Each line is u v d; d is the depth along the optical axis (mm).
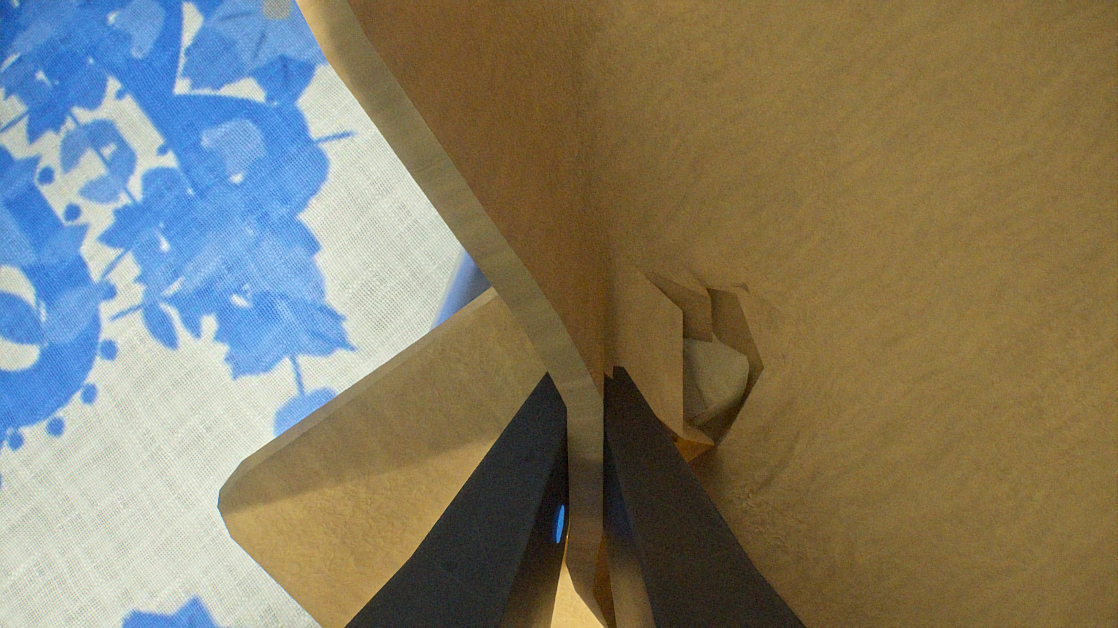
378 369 96
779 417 99
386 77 58
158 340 157
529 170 78
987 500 95
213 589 149
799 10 98
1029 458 95
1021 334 97
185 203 161
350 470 95
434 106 63
